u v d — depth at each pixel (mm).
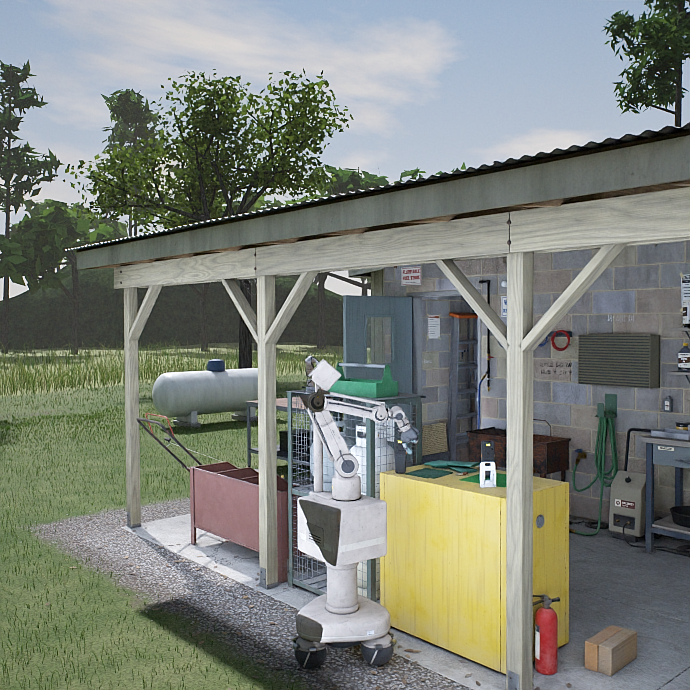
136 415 6412
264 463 4895
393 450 4614
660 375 6110
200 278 5371
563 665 3793
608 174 2609
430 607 4018
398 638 4129
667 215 2816
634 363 6116
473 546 3787
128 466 6413
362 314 7699
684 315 5815
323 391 3786
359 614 3809
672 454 5489
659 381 6117
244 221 4303
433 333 8774
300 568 5312
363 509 3735
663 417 6096
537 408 6998
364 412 3863
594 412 6559
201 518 5809
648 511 5637
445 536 3926
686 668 3757
